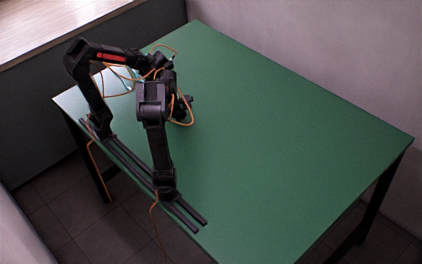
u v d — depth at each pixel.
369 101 1.917
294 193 1.431
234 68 1.926
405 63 1.661
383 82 1.796
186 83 1.877
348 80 1.944
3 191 1.795
